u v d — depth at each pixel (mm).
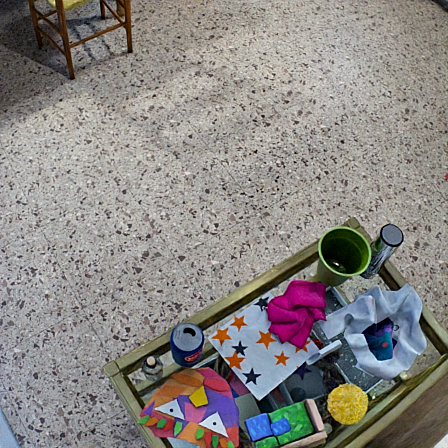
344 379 1173
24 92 2247
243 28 2604
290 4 2772
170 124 2204
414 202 2109
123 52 2430
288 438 911
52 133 2129
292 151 2186
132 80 2329
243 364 997
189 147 2147
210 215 1984
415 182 2167
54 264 1817
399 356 1017
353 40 2650
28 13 2576
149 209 1973
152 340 1003
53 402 1558
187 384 963
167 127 2194
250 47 2523
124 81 2322
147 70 2372
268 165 2134
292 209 2032
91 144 2114
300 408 944
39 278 1782
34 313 1711
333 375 1200
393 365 982
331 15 2757
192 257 1884
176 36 2523
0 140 2089
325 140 2237
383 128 2316
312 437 900
